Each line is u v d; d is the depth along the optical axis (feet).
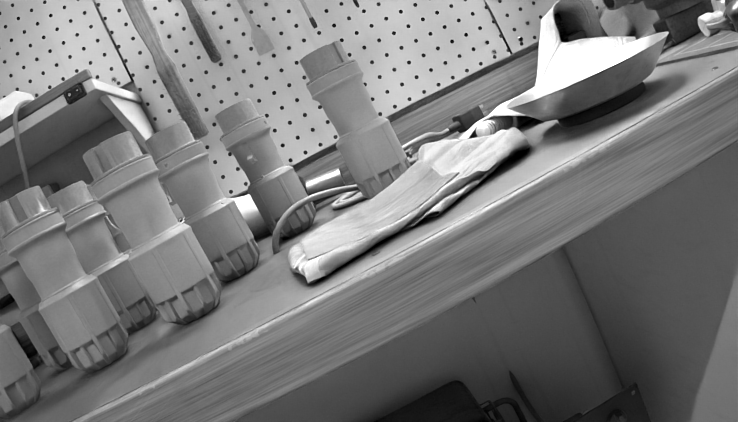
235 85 2.914
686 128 1.221
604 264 2.738
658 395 2.818
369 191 1.984
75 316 1.516
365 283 1.171
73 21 2.786
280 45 2.921
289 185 2.227
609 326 3.076
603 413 2.432
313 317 1.165
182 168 1.869
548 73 2.320
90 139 2.909
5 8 2.733
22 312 1.850
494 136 1.589
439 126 3.054
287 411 3.127
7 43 2.753
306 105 2.963
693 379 2.330
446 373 3.208
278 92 2.941
